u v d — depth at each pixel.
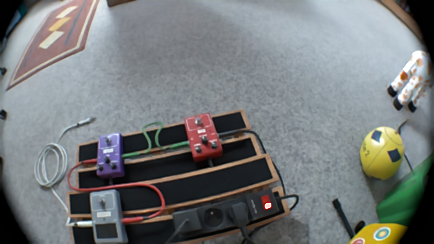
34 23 1.266
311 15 1.079
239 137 0.540
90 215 0.362
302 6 1.147
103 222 0.327
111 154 0.465
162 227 0.363
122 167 0.463
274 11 1.059
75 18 1.105
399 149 0.388
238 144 0.526
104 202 0.352
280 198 0.378
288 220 0.470
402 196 0.328
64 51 0.873
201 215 0.345
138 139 0.529
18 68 0.844
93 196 0.359
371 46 0.962
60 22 1.114
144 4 1.113
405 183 0.369
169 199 0.398
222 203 0.359
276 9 1.078
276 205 0.354
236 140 0.534
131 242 0.338
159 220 0.372
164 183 0.417
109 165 0.447
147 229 0.358
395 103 0.676
